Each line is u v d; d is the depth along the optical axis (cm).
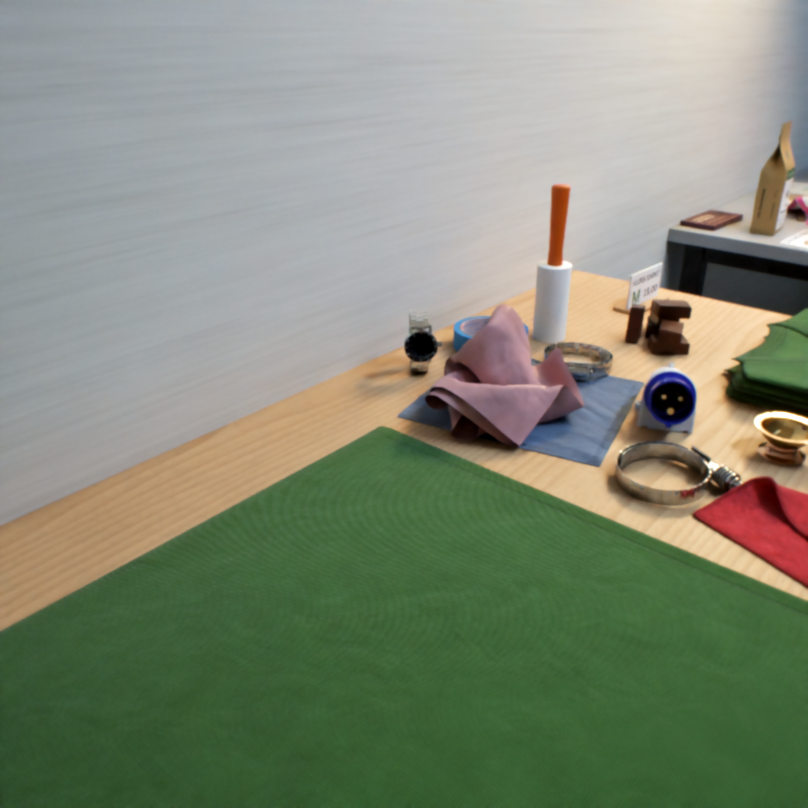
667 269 160.9
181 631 50.4
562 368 81.2
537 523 61.3
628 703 44.8
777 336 91.8
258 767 41.0
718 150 164.0
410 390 85.2
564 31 104.6
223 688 46.0
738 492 63.8
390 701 45.1
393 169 86.2
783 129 141.1
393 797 39.3
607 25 112.9
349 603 52.9
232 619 51.5
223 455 72.3
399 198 88.5
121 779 40.2
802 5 180.1
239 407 78.9
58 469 64.8
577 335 100.2
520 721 43.7
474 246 103.1
